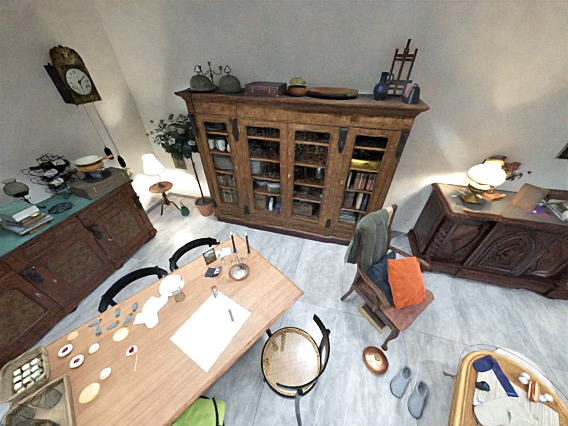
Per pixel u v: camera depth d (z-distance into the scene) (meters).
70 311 2.247
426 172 2.590
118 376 1.238
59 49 2.109
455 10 1.776
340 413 1.672
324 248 3.014
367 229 1.652
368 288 2.031
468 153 2.356
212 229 3.314
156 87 2.857
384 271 1.889
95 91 2.457
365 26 1.970
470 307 2.350
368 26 1.965
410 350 2.016
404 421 1.641
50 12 2.133
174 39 2.456
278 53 2.269
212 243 2.127
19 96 2.022
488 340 2.092
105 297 1.626
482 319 2.250
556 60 1.798
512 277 2.435
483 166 2.076
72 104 2.406
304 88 2.073
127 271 2.700
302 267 2.755
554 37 1.730
